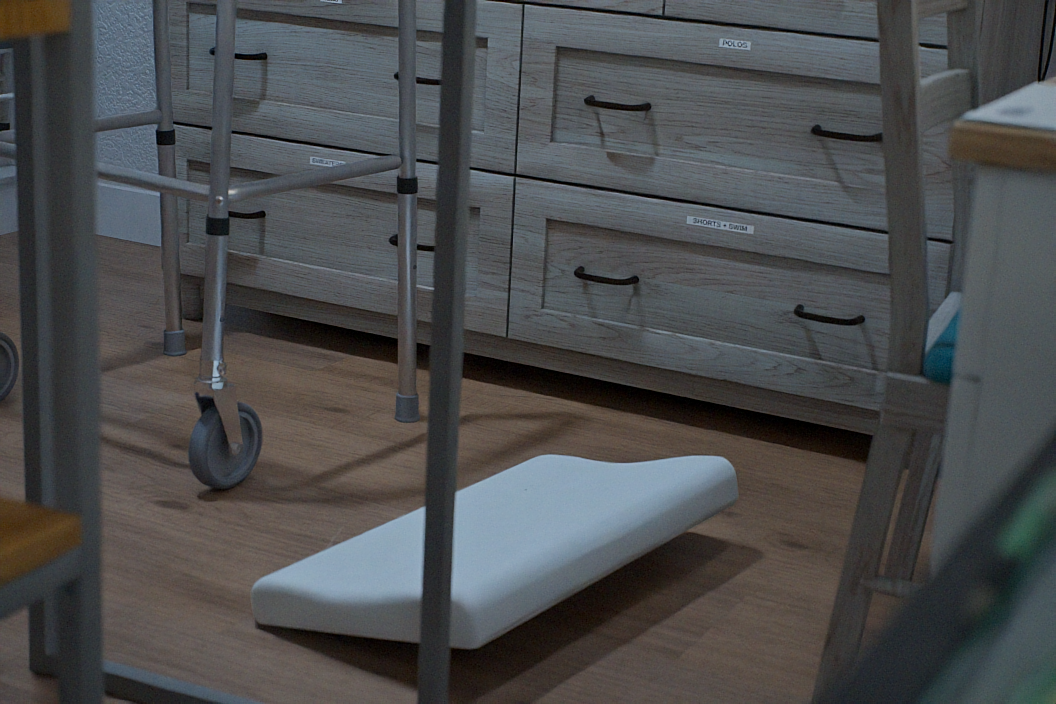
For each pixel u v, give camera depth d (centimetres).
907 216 187.4
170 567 235.6
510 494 245.1
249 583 232.2
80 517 125.4
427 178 308.8
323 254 322.9
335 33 311.5
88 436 124.6
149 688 199.8
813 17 271.8
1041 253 129.3
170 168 311.5
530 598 209.3
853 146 274.2
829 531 258.9
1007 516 65.0
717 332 291.3
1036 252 129.5
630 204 292.5
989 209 130.5
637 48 285.9
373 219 316.4
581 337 302.0
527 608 208.8
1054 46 301.9
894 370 191.8
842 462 286.6
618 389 316.3
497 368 324.3
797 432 299.3
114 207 399.4
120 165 397.8
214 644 215.3
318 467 272.8
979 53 219.5
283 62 317.7
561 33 291.3
